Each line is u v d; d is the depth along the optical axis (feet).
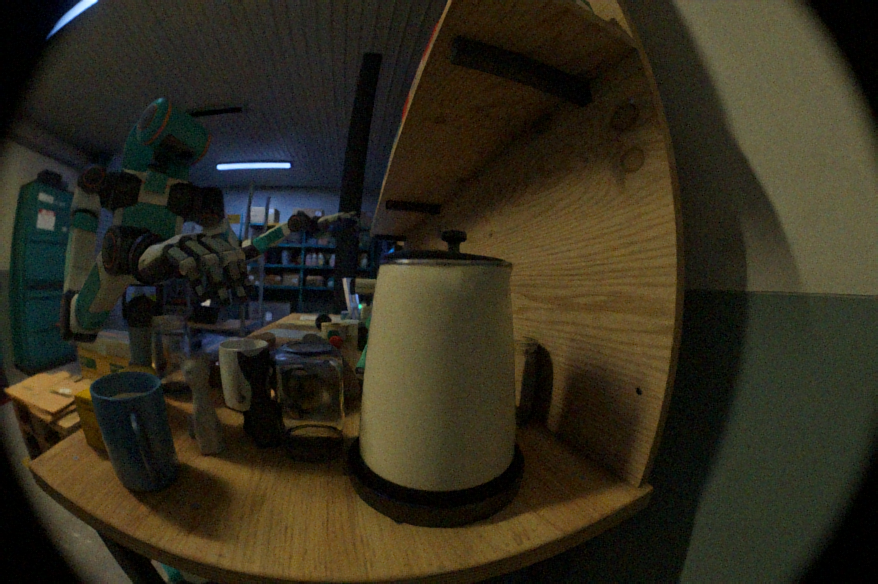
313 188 18.709
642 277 0.791
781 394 0.496
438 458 0.651
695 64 0.733
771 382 0.550
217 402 1.137
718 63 0.614
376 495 0.649
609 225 0.931
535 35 0.732
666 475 0.920
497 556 0.500
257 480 0.678
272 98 6.897
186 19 2.732
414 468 0.654
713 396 0.798
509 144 1.635
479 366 0.689
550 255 1.284
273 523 0.519
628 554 0.934
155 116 1.278
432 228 3.455
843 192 0.240
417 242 4.307
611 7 0.692
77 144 4.440
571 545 0.560
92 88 2.671
